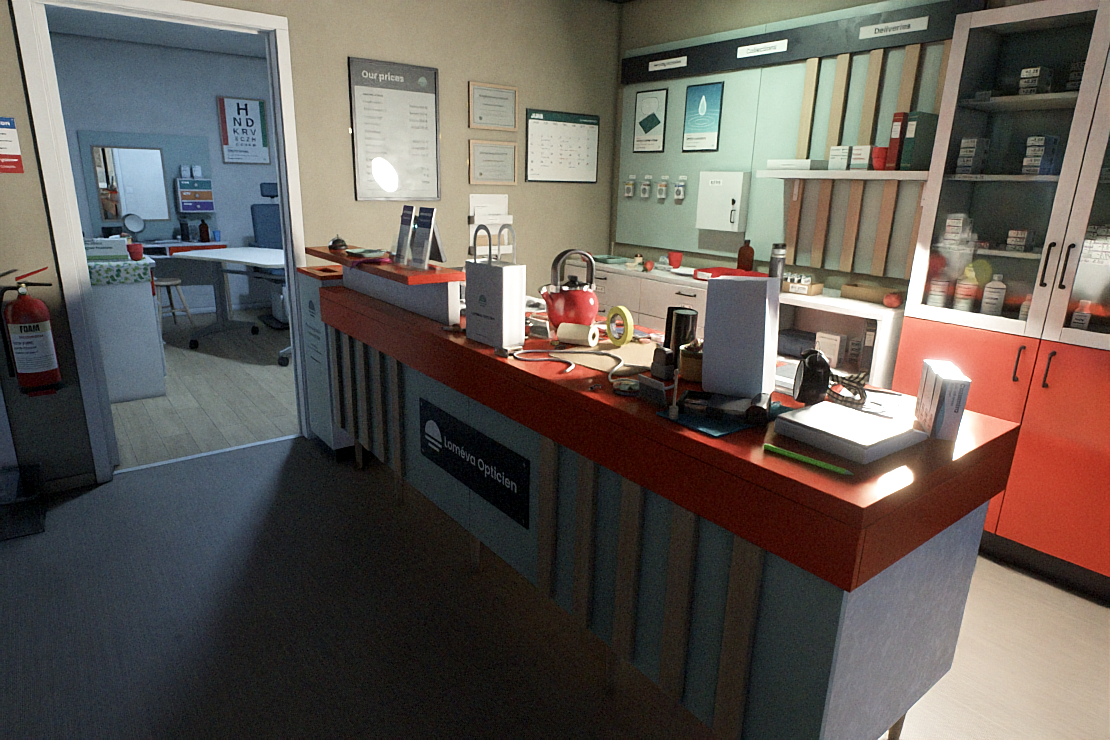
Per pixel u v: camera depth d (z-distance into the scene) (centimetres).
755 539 125.7
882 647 132.7
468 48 366.9
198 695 183.1
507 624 215.5
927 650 150.9
